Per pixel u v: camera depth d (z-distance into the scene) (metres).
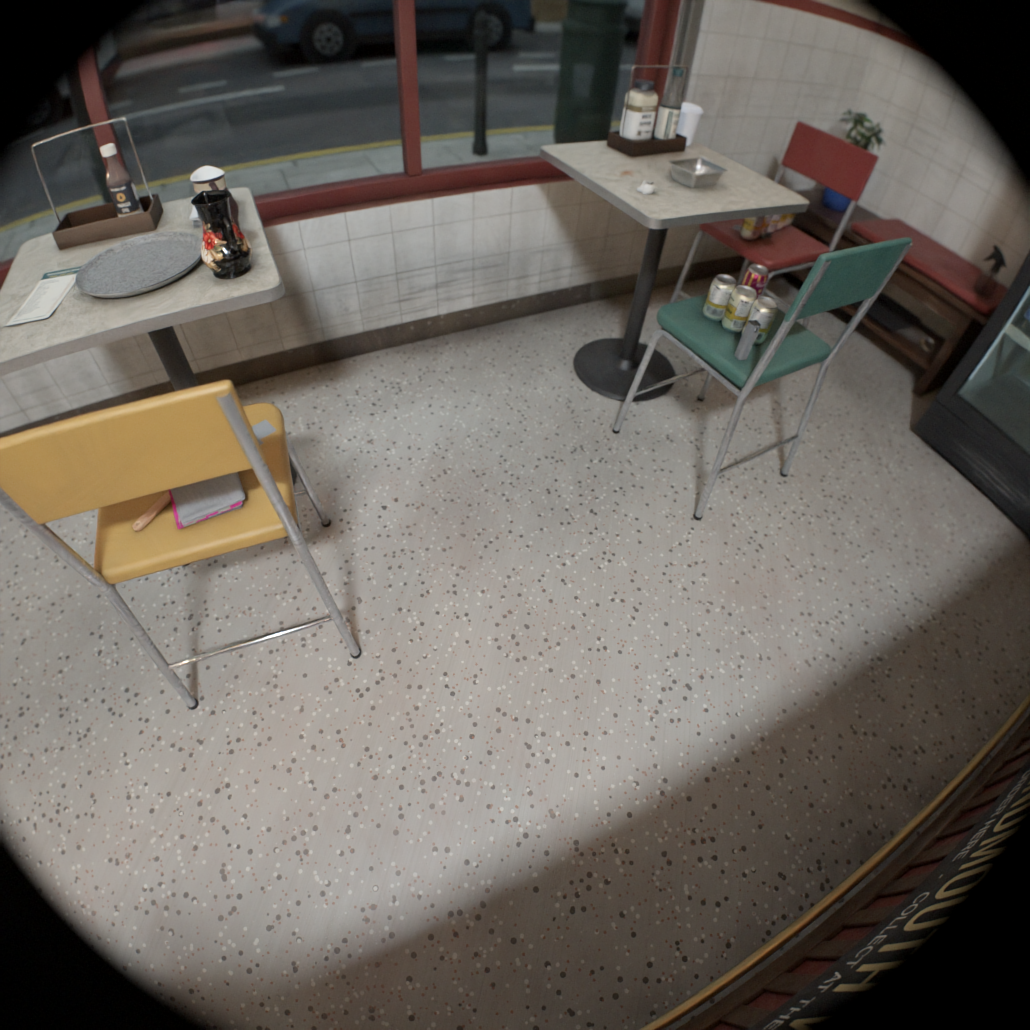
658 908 0.972
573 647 1.330
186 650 1.271
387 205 1.699
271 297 0.987
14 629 1.263
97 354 1.595
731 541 1.563
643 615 1.395
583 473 1.714
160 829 1.009
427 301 2.029
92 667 1.221
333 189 1.640
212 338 1.750
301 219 1.617
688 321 1.439
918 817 0.928
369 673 1.264
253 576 1.418
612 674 1.289
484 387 1.972
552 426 1.851
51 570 1.387
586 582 1.453
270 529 0.942
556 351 2.138
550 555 1.504
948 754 1.163
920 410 2.028
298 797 1.078
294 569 1.438
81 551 1.434
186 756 1.111
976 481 1.724
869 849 1.033
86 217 1.157
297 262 1.702
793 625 1.391
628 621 1.382
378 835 1.042
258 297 0.975
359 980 0.872
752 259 1.779
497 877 1.003
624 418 1.894
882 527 1.622
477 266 2.014
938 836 0.864
